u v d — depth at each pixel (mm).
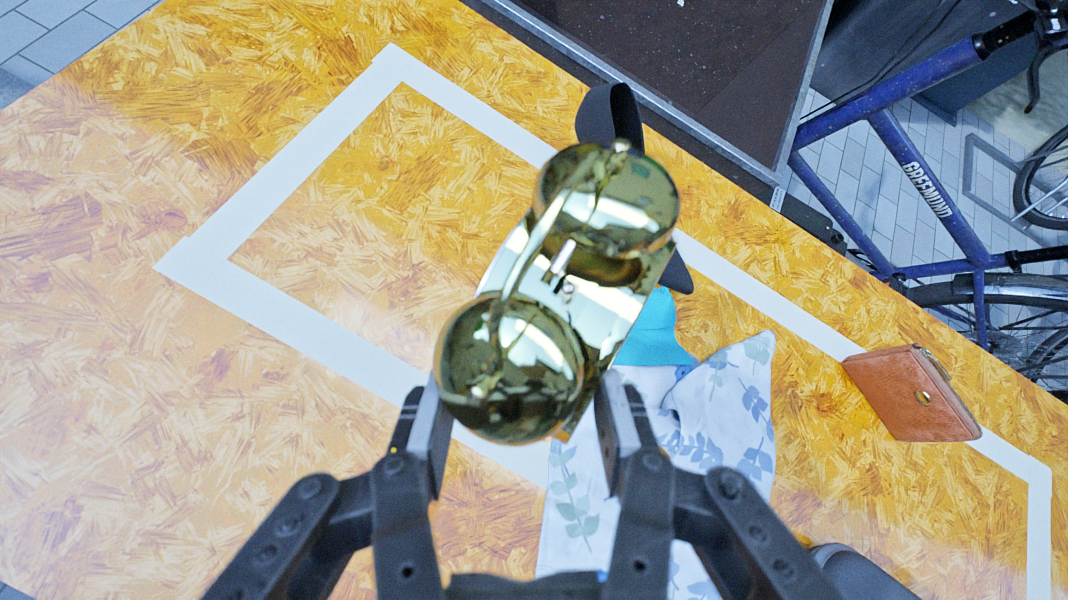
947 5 1527
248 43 489
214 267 411
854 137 1949
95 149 414
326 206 457
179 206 419
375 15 546
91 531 333
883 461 548
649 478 110
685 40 1170
